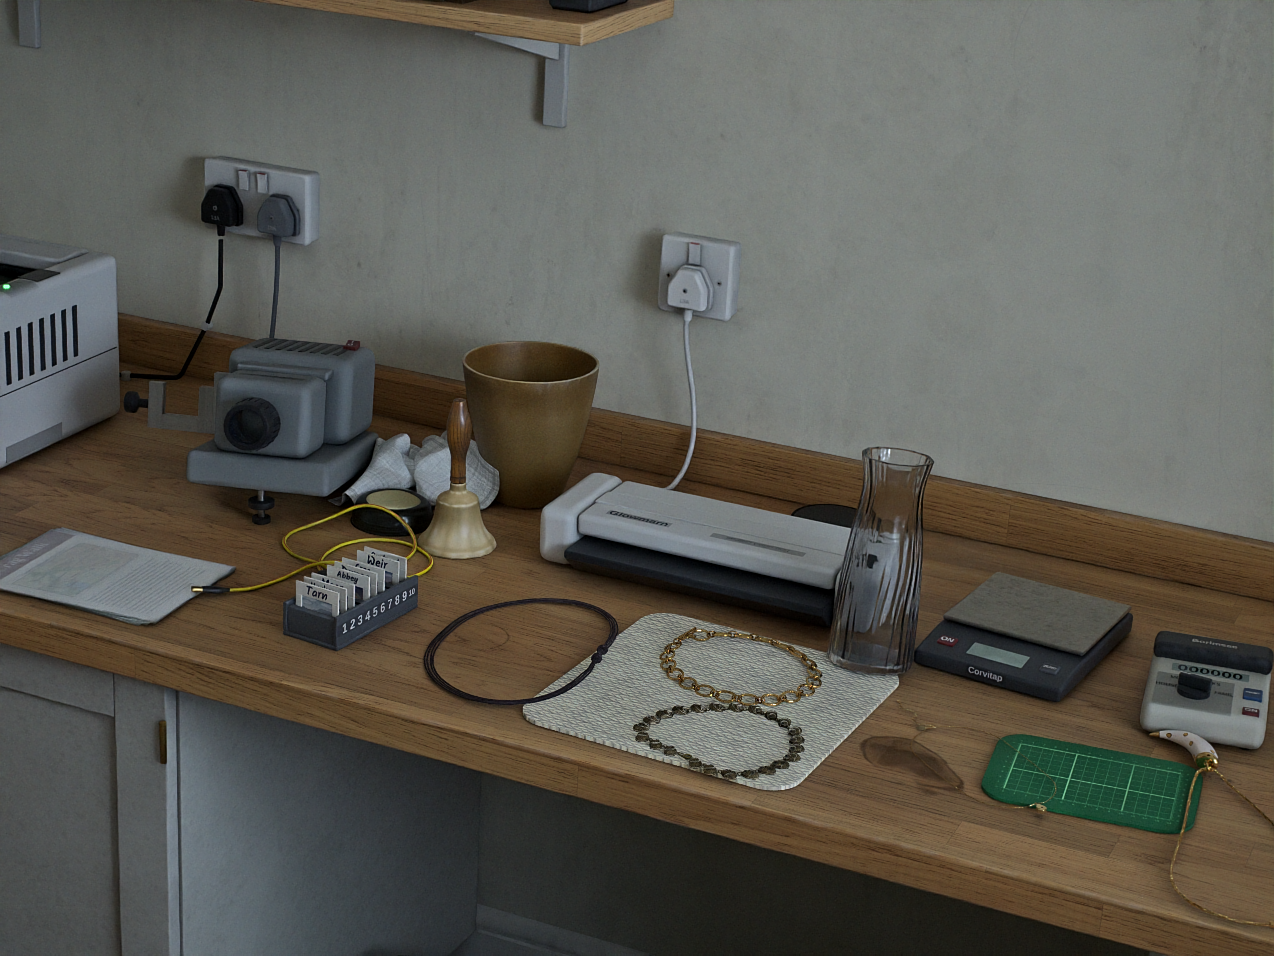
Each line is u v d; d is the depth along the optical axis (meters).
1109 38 2.344
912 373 2.541
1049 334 2.463
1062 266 2.435
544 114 2.617
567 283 2.683
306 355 2.534
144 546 2.406
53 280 2.595
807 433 2.615
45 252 2.684
